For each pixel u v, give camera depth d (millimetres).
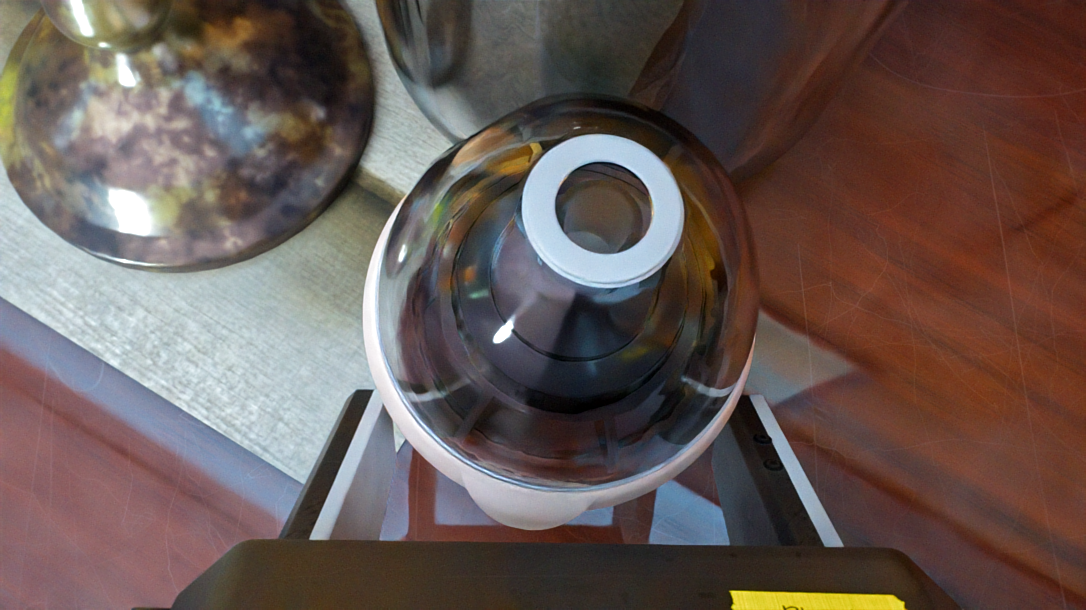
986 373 243
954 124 266
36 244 236
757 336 242
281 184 232
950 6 279
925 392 240
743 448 150
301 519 126
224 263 235
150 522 218
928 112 267
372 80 256
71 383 227
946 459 235
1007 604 224
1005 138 266
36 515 217
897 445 235
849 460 233
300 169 234
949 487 233
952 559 227
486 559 103
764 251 250
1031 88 272
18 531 216
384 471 164
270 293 236
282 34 232
